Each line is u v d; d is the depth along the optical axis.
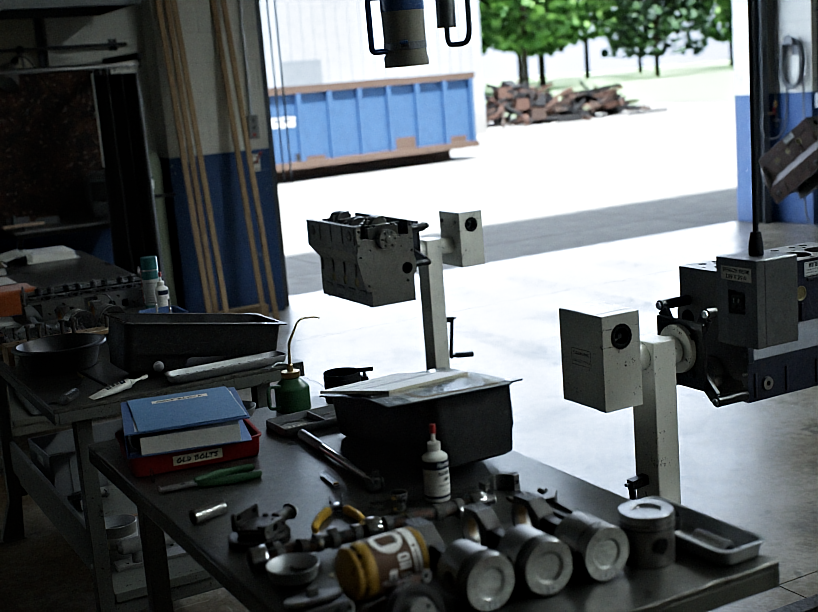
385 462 2.641
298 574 1.996
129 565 3.741
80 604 4.107
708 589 1.916
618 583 1.945
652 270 9.521
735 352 3.034
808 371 3.107
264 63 8.915
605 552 1.955
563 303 8.511
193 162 8.396
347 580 1.939
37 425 5.655
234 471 2.639
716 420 5.568
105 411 3.382
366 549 1.939
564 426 5.659
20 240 7.787
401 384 2.639
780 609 3.371
